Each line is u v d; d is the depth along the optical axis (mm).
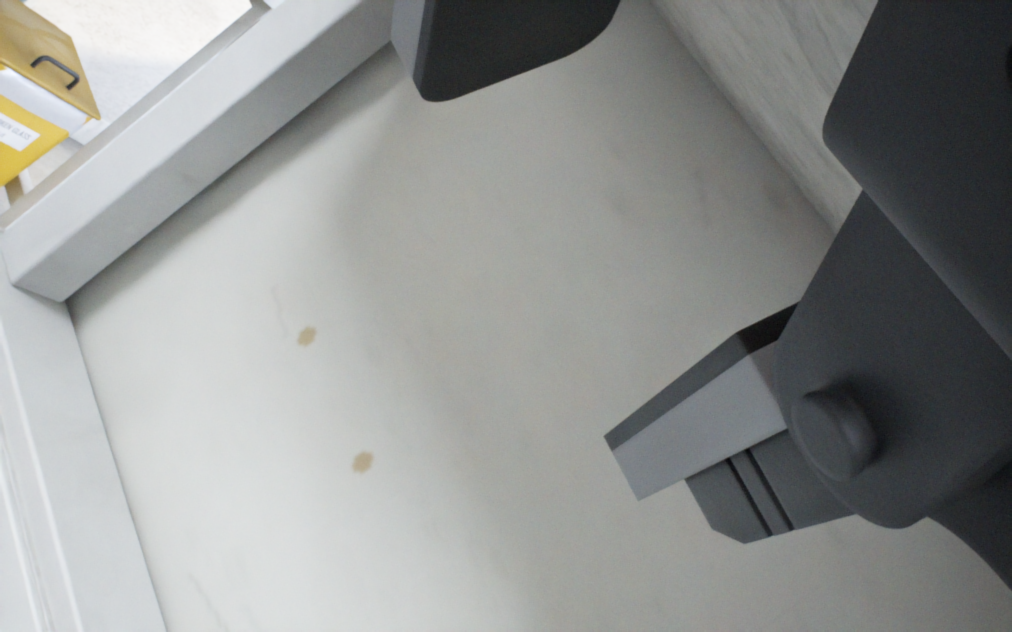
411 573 399
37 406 451
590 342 396
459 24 97
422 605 393
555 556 376
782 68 230
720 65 340
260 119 474
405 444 417
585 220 413
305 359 451
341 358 443
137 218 489
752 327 67
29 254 487
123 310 507
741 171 391
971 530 60
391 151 465
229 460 452
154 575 450
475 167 443
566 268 410
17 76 1817
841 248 51
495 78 111
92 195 480
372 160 469
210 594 435
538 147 433
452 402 414
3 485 423
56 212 487
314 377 446
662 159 407
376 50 472
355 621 403
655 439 86
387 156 466
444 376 419
